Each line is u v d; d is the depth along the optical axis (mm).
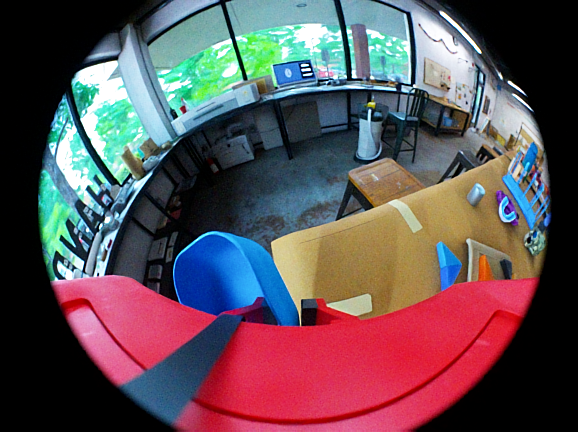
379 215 213
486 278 62
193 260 105
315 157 1907
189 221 1590
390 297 134
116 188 677
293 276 188
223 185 1907
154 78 886
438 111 2027
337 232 210
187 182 1681
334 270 175
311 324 67
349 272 169
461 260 120
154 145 1265
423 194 221
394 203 229
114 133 9870
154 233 1202
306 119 2084
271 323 67
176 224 1093
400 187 547
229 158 2037
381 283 149
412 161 1523
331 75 12838
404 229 186
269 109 1893
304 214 1352
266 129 2085
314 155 1943
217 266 119
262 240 1254
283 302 71
